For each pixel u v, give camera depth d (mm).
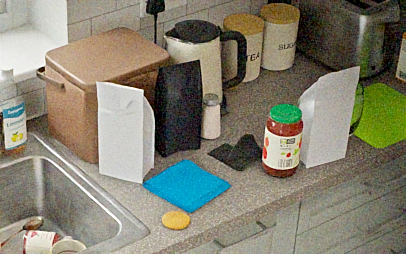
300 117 2338
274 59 2799
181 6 2721
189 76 2397
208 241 2294
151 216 2307
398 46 2920
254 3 2872
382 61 2771
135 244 2229
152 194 2372
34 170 2510
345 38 2726
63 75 2397
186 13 2745
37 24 2670
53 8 2566
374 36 2697
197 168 2436
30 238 2412
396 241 2865
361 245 2757
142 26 2680
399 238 2865
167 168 2454
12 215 2544
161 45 2754
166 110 2412
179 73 2384
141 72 2402
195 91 2415
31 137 2553
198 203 2329
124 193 2375
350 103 2394
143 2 2627
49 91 2482
